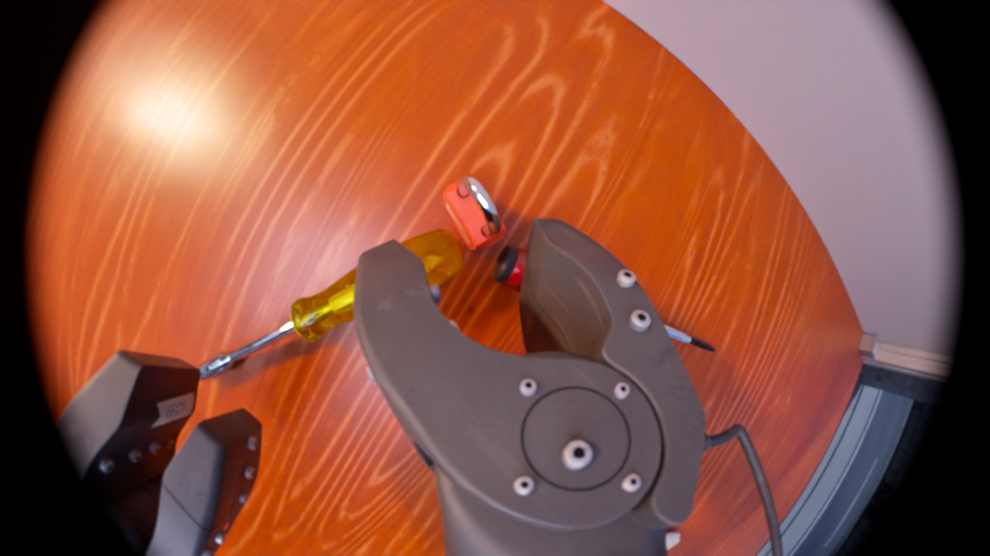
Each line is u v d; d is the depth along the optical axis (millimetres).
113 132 156
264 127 191
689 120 243
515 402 67
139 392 62
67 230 142
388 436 206
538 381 72
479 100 215
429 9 208
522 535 52
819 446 309
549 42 223
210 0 171
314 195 198
